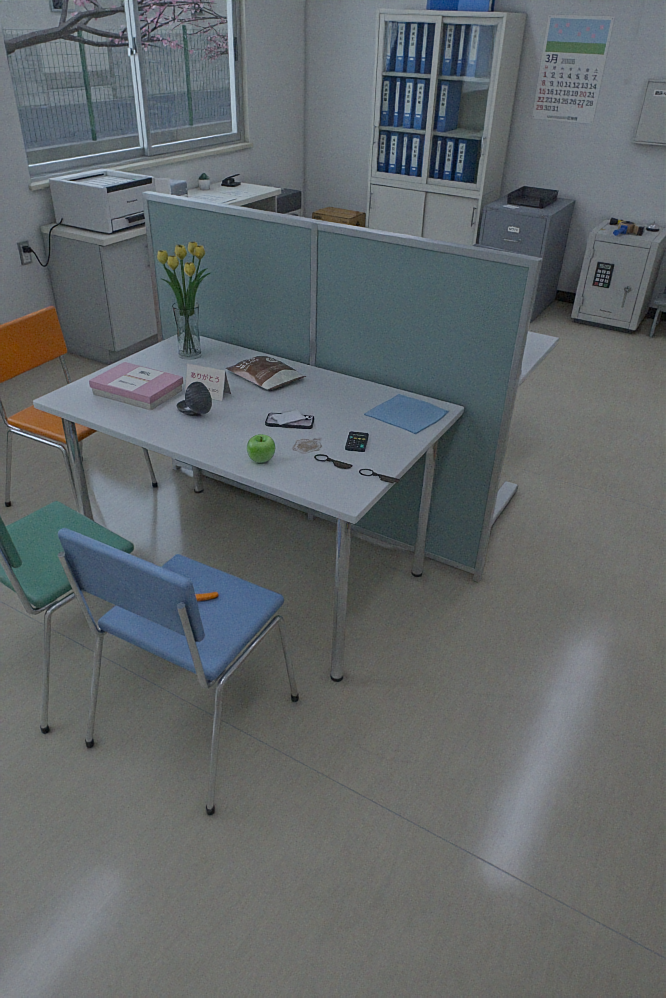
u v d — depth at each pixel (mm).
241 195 4820
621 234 4716
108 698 2221
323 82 5630
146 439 2149
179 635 1856
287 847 1841
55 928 1664
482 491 2526
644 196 4879
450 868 1807
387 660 2383
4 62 3571
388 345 2441
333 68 5539
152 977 1586
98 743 2084
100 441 3529
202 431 2199
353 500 1910
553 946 1661
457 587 2698
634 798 1984
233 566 2764
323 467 2044
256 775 2011
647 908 1738
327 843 1852
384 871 1796
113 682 2274
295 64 5535
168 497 3141
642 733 2167
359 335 2481
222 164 5168
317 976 1596
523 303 2134
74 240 3936
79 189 3849
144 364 2599
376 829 1888
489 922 1702
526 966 1625
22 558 2096
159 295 2870
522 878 1791
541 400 4044
